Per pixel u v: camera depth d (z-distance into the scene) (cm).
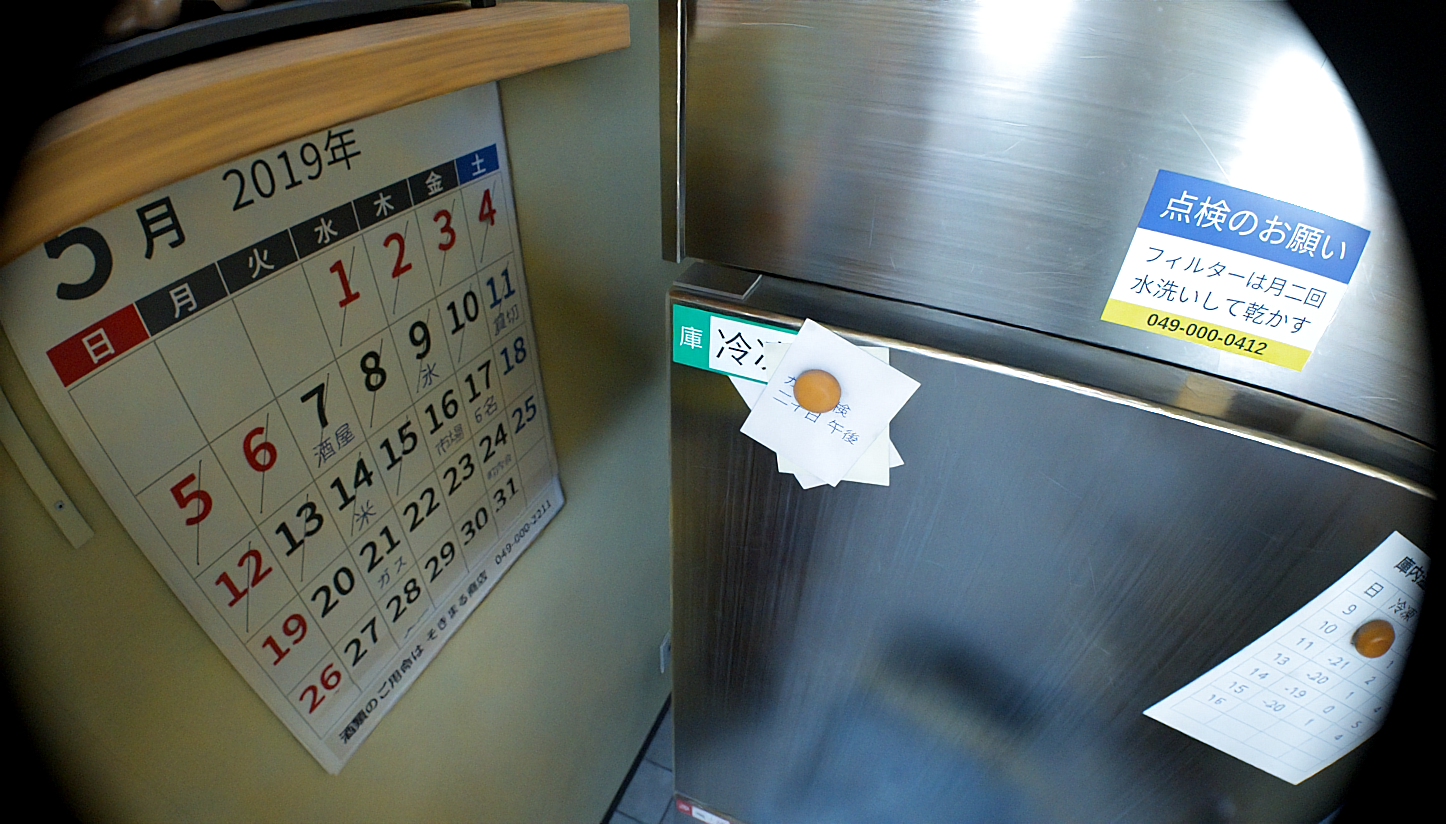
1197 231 24.5
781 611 50.5
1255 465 28.5
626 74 72.3
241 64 14.1
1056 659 41.5
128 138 10.8
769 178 31.0
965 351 32.3
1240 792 41.8
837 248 31.7
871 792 62.6
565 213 69.6
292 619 49.0
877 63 26.0
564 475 86.2
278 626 47.8
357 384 49.3
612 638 122.0
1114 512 33.4
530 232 65.0
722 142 30.8
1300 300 24.0
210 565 40.9
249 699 47.1
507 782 95.9
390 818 69.1
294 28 21.7
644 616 136.8
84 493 32.3
